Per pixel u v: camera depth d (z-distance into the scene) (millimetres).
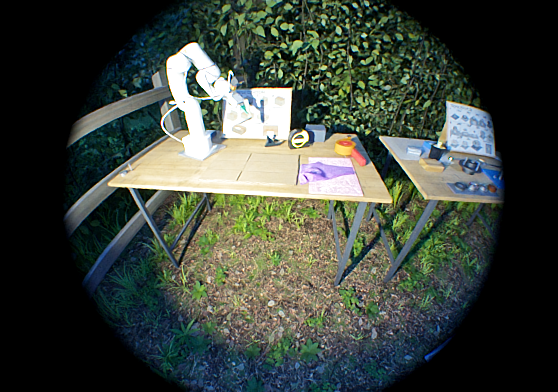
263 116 1187
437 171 901
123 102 1009
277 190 784
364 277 1265
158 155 1071
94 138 1137
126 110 1041
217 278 1255
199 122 975
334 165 941
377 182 827
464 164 887
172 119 1549
